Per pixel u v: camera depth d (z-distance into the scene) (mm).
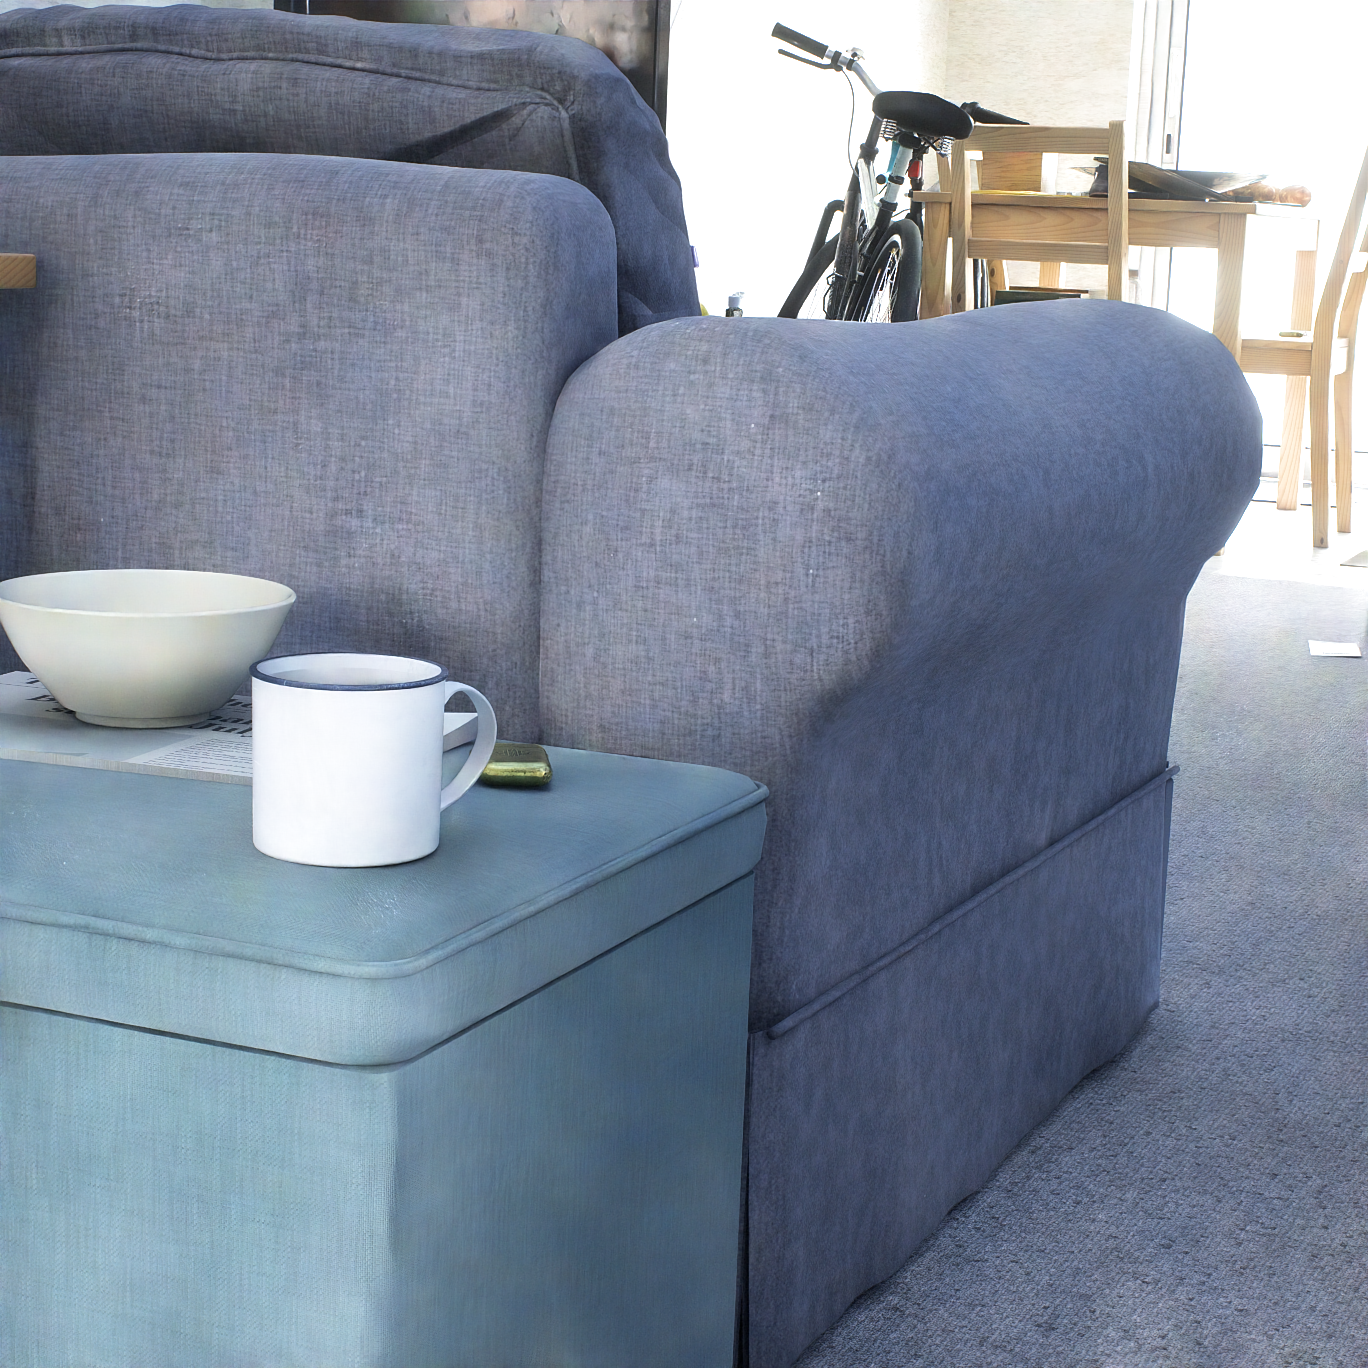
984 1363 1616
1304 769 3445
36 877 1130
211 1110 1097
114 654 1334
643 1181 1316
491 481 1523
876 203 5303
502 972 1135
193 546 1618
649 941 1291
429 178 1532
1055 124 7350
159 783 1276
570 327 1533
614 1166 1281
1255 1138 2036
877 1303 1699
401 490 1547
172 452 1615
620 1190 1291
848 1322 1668
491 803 1281
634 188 1664
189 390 1603
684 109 5975
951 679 1699
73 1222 1135
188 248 1587
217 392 1595
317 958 1058
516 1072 1170
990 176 5954
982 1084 1859
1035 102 7366
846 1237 1637
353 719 1130
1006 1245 1804
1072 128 5383
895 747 1653
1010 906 1890
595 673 1526
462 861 1178
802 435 1458
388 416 1545
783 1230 1541
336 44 1669
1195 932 2626
